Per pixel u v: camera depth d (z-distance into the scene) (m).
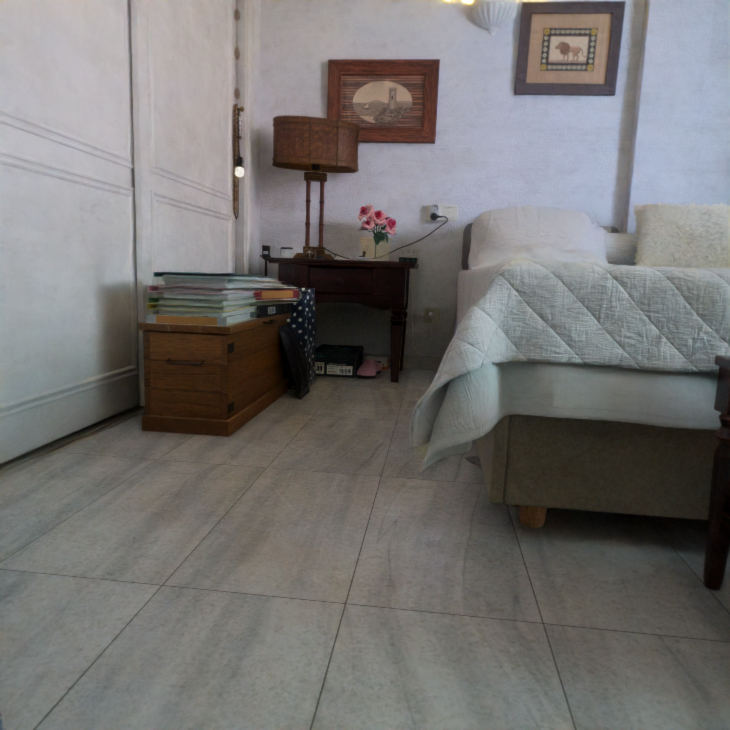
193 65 2.382
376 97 3.076
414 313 3.233
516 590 0.982
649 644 0.847
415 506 1.324
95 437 1.767
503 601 0.947
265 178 3.223
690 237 2.495
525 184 3.065
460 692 0.736
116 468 1.504
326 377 2.915
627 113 2.957
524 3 2.911
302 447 1.739
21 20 1.467
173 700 0.705
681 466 1.110
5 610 0.875
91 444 1.697
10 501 1.274
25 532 1.130
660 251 2.491
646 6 2.851
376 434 1.909
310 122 2.842
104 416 1.936
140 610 0.887
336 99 3.092
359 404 2.338
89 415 1.850
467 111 3.047
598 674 0.779
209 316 1.782
